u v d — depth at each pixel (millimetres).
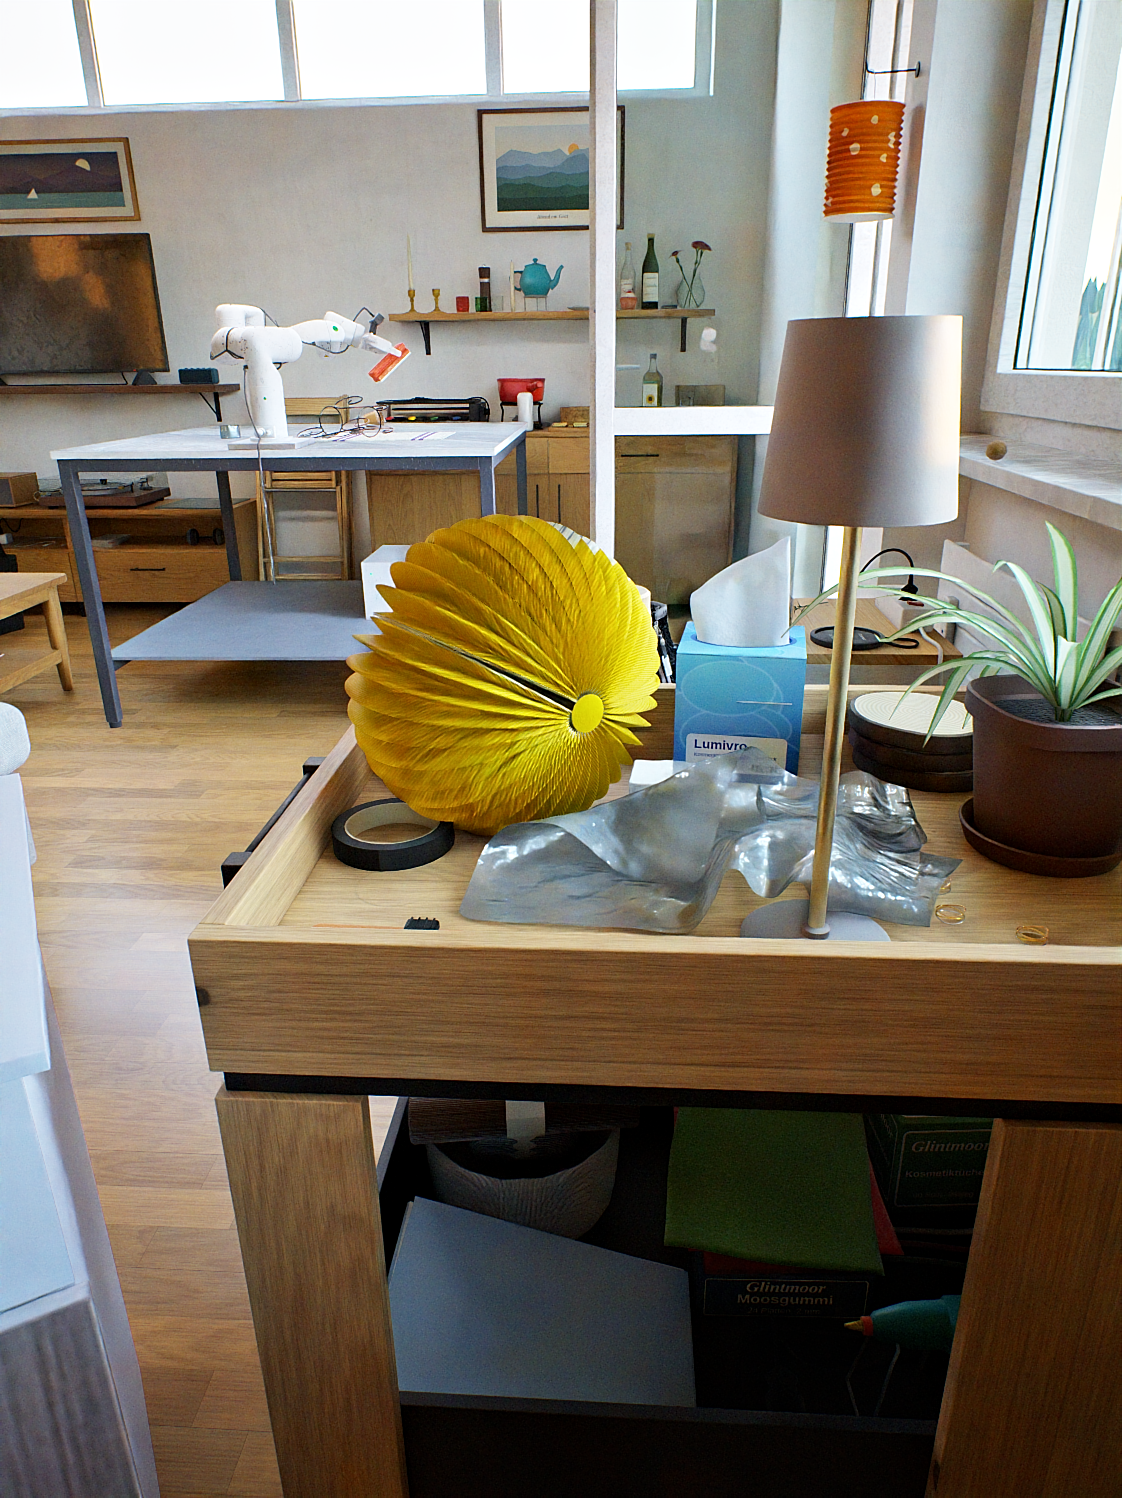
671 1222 952
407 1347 859
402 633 759
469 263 4384
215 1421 1110
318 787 814
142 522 4856
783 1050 603
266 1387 743
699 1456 768
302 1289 703
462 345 4509
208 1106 1581
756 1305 965
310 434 3221
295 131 4241
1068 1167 621
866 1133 1159
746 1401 892
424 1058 623
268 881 690
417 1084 638
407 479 4300
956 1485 733
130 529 4873
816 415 514
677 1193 984
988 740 773
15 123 4299
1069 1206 632
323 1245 687
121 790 2760
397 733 761
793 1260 909
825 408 510
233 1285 1273
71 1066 1675
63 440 4781
